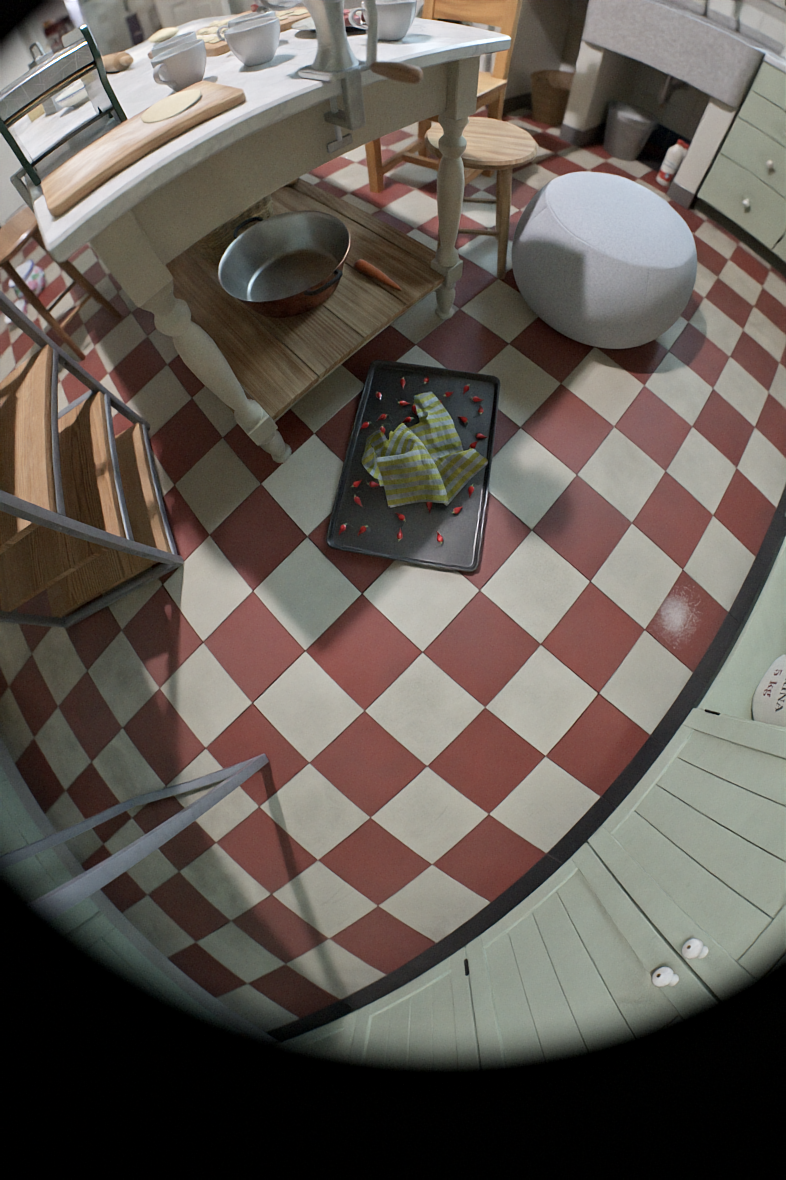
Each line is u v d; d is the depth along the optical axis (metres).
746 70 0.846
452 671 0.884
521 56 1.533
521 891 0.664
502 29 0.948
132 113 0.392
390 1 0.416
